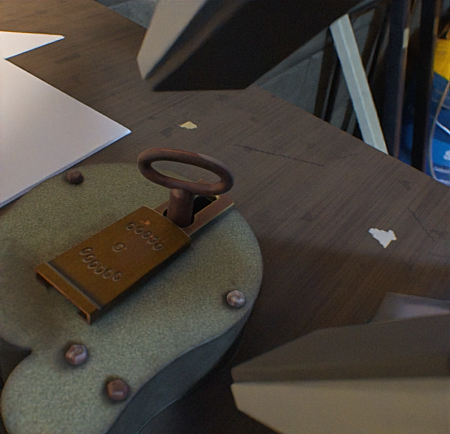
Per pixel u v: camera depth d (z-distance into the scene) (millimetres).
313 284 157
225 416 123
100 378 101
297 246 168
